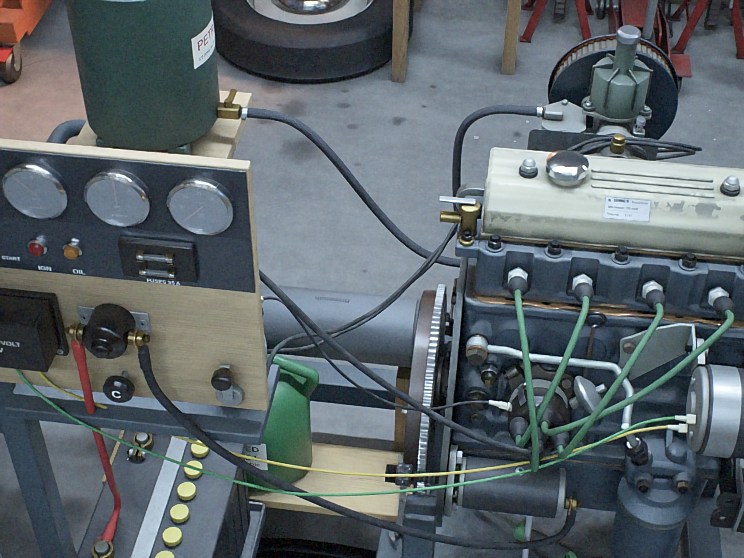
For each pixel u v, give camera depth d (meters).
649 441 1.373
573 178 1.265
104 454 1.287
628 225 1.269
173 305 1.079
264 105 2.974
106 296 1.084
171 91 1.380
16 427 1.258
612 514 1.792
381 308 1.371
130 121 1.398
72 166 0.982
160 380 1.152
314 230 2.612
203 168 0.964
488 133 2.890
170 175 0.974
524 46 3.192
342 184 2.735
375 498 1.797
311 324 1.116
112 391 1.129
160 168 0.970
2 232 1.044
